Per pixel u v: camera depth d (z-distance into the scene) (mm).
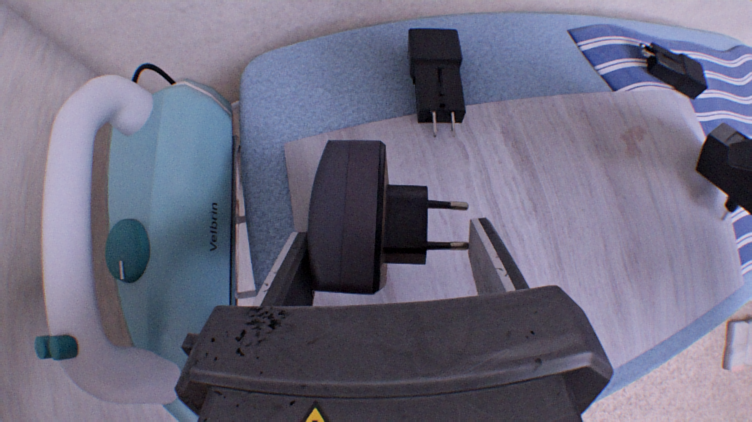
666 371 892
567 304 65
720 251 184
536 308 65
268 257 213
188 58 294
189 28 253
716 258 183
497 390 52
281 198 221
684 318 177
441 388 54
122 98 151
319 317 72
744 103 213
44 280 93
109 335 227
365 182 120
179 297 170
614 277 192
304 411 53
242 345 65
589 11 314
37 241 163
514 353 56
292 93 238
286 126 232
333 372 58
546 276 196
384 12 309
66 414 141
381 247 119
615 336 182
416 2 300
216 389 57
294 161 223
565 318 61
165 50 268
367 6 296
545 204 206
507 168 213
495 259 102
